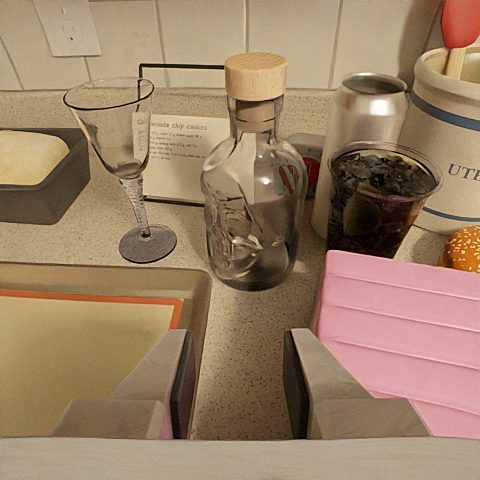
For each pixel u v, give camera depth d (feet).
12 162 1.288
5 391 0.888
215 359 0.964
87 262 1.254
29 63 1.575
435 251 1.250
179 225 1.395
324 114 1.564
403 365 0.571
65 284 1.151
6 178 1.294
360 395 0.231
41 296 1.122
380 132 0.970
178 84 1.589
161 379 0.253
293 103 1.543
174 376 0.264
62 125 1.714
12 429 0.820
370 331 0.622
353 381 0.247
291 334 0.321
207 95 1.554
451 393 0.534
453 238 1.111
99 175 1.687
